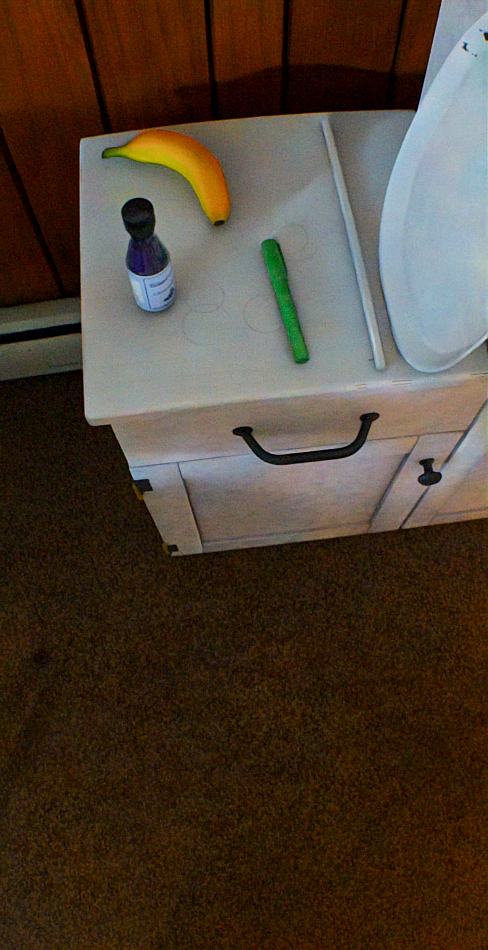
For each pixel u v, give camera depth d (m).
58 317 1.304
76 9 0.735
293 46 0.833
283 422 0.793
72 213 1.101
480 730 1.283
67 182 1.031
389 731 1.288
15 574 1.379
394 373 0.718
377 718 1.295
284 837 1.237
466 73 0.557
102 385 0.719
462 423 0.853
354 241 0.752
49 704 1.309
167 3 0.746
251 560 1.381
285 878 1.215
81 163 0.801
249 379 0.718
